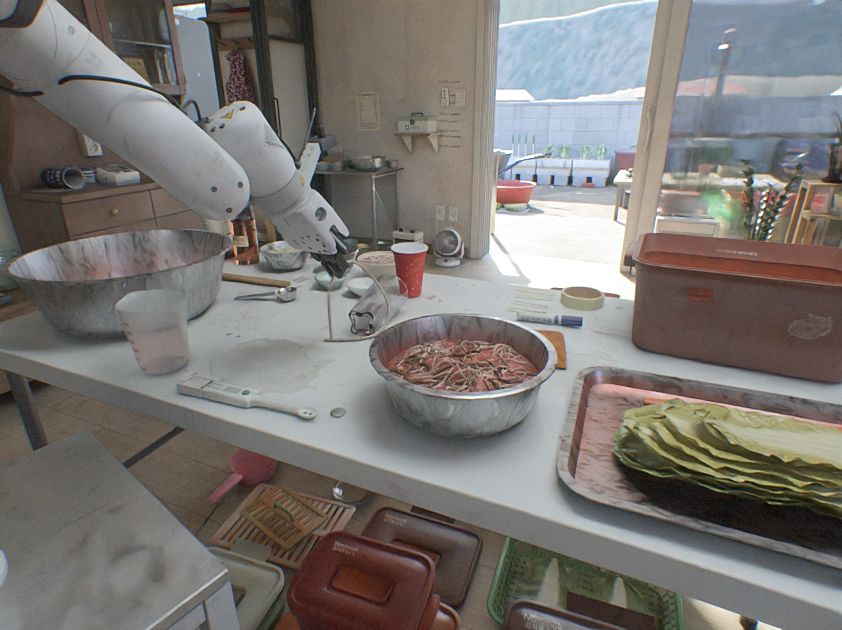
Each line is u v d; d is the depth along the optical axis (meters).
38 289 0.841
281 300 1.085
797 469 0.486
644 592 1.231
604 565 0.494
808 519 0.496
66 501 0.618
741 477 0.487
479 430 0.600
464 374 0.650
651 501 0.519
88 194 2.118
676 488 0.536
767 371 0.765
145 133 0.494
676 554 0.462
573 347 0.863
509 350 0.712
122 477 0.657
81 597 0.496
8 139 2.043
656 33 3.053
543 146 8.103
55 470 0.673
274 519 1.421
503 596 1.215
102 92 0.481
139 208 2.357
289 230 0.743
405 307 1.048
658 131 3.182
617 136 7.600
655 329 0.816
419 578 0.928
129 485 0.643
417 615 0.858
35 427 1.035
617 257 3.994
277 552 1.365
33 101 2.232
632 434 0.595
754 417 0.548
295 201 0.702
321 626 0.857
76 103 0.477
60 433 1.891
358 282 1.144
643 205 3.364
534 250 4.219
